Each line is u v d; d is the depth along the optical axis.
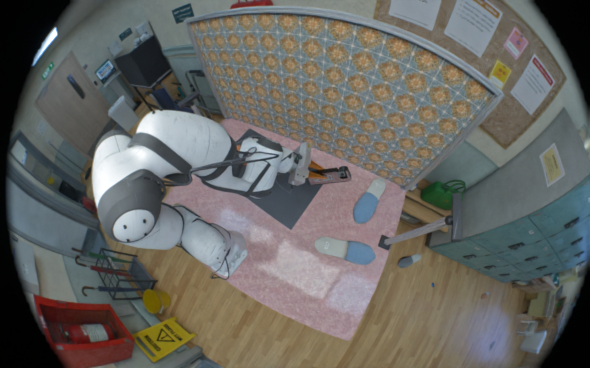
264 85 0.728
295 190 0.897
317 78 0.587
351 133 0.760
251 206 0.867
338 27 0.381
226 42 0.562
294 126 0.906
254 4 0.603
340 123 0.740
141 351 0.560
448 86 0.359
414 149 0.643
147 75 1.354
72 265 0.542
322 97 0.659
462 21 0.312
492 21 0.196
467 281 1.254
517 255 0.614
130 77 1.446
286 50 0.524
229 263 0.701
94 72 1.262
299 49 0.503
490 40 0.280
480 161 0.828
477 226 0.829
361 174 0.930
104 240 1.429
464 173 0.999
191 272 1.386
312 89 0.644
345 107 0.650
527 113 0.352
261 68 0.643
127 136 0.213
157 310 1.093
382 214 0.842
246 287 0.715
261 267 0.753
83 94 1.636
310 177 0.683
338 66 0.506
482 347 0.819
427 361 0.949
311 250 0.783
